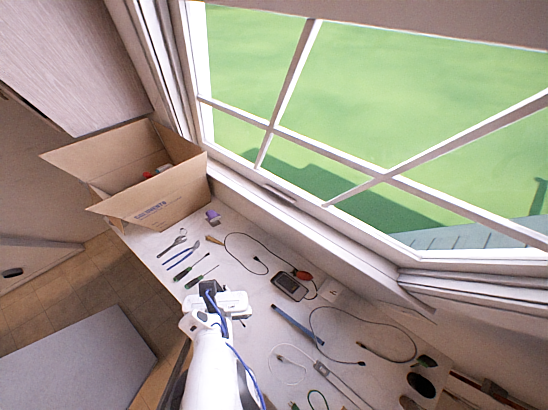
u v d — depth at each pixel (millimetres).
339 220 415
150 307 1332
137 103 474
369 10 149
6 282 1287
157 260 700
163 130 520
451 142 183
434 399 482
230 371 235
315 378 505
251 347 545
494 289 254
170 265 689
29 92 331
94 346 910
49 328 1258
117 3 266
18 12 257
